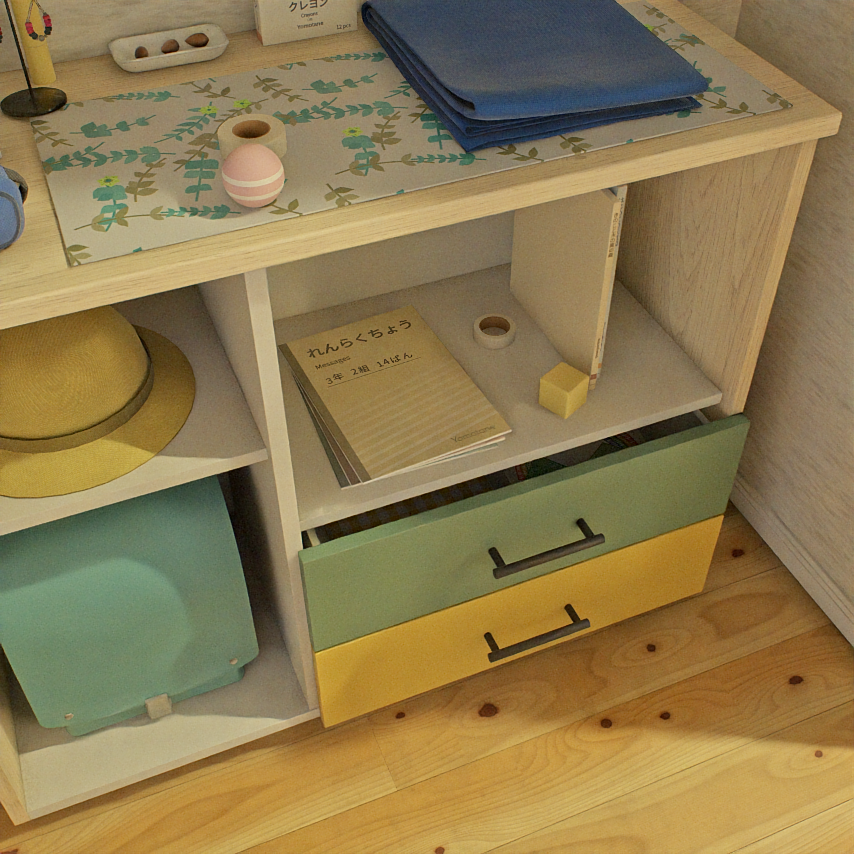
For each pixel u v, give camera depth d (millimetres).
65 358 937
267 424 946
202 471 977
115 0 1006
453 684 1379
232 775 1288
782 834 1231
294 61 1019
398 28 992
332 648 1174
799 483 1443
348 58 1017
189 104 950
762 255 1076
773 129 920
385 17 1008
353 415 1172
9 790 1144
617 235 1095
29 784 1208
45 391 932
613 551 1273
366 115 934
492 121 892
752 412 1503
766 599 1476
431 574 1155
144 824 1243
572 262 1167
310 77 988
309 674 1226
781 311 1378
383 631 1191
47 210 829
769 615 1457
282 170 809
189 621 1162
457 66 952
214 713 1273
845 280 1248
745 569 1515
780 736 1323
